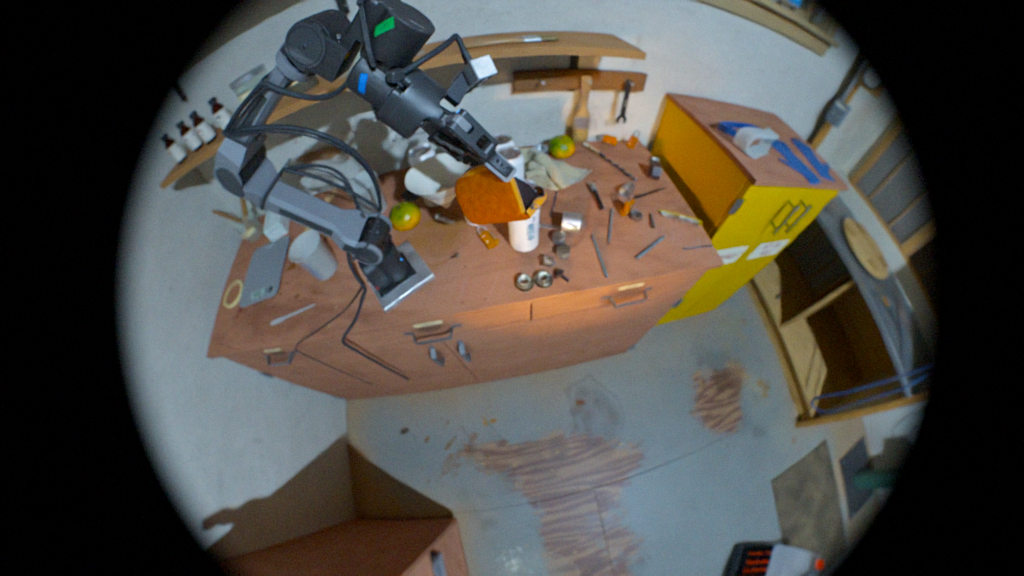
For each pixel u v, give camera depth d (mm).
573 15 489
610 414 1287
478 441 1231
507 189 340
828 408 1061
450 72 581
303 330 541
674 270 613
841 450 1025
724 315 1526
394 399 1315
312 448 914
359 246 439
